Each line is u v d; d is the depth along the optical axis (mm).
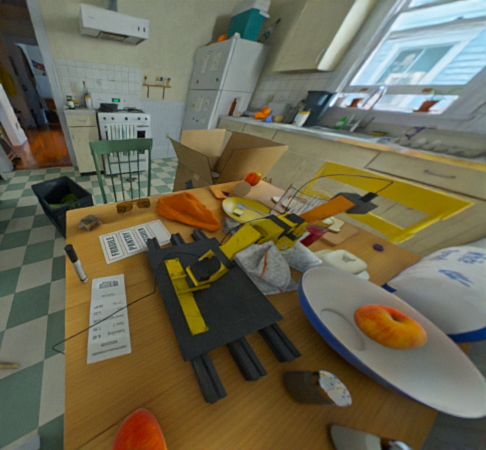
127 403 230
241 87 2210
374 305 290
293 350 264
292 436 214
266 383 253
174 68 2411
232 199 675
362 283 332
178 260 384
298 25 1586
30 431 623
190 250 415
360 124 1525
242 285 345
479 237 906
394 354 272
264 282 375
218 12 2184
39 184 1490
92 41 1917
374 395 249
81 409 223
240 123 2081
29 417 649
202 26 2216
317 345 296
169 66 2371
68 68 1984
